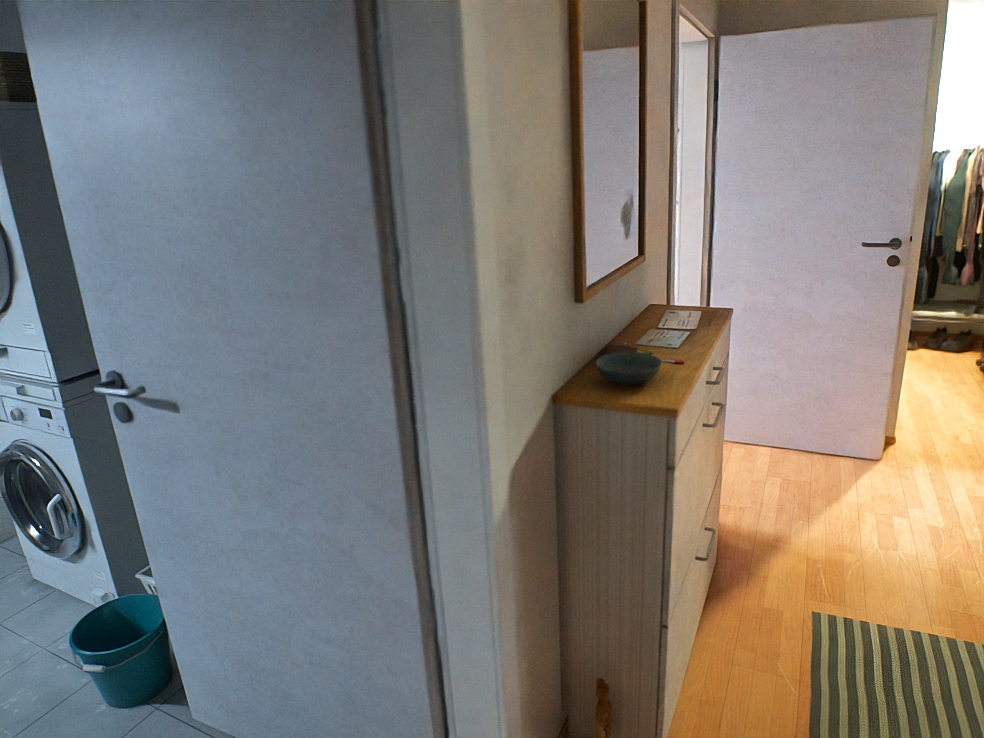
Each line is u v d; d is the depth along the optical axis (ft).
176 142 3.901
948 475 9.561
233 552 4.900
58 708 6.166
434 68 3.087
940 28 8.756
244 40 3.481
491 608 3.982
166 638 6.357
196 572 5.194
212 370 4.376
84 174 4.332
